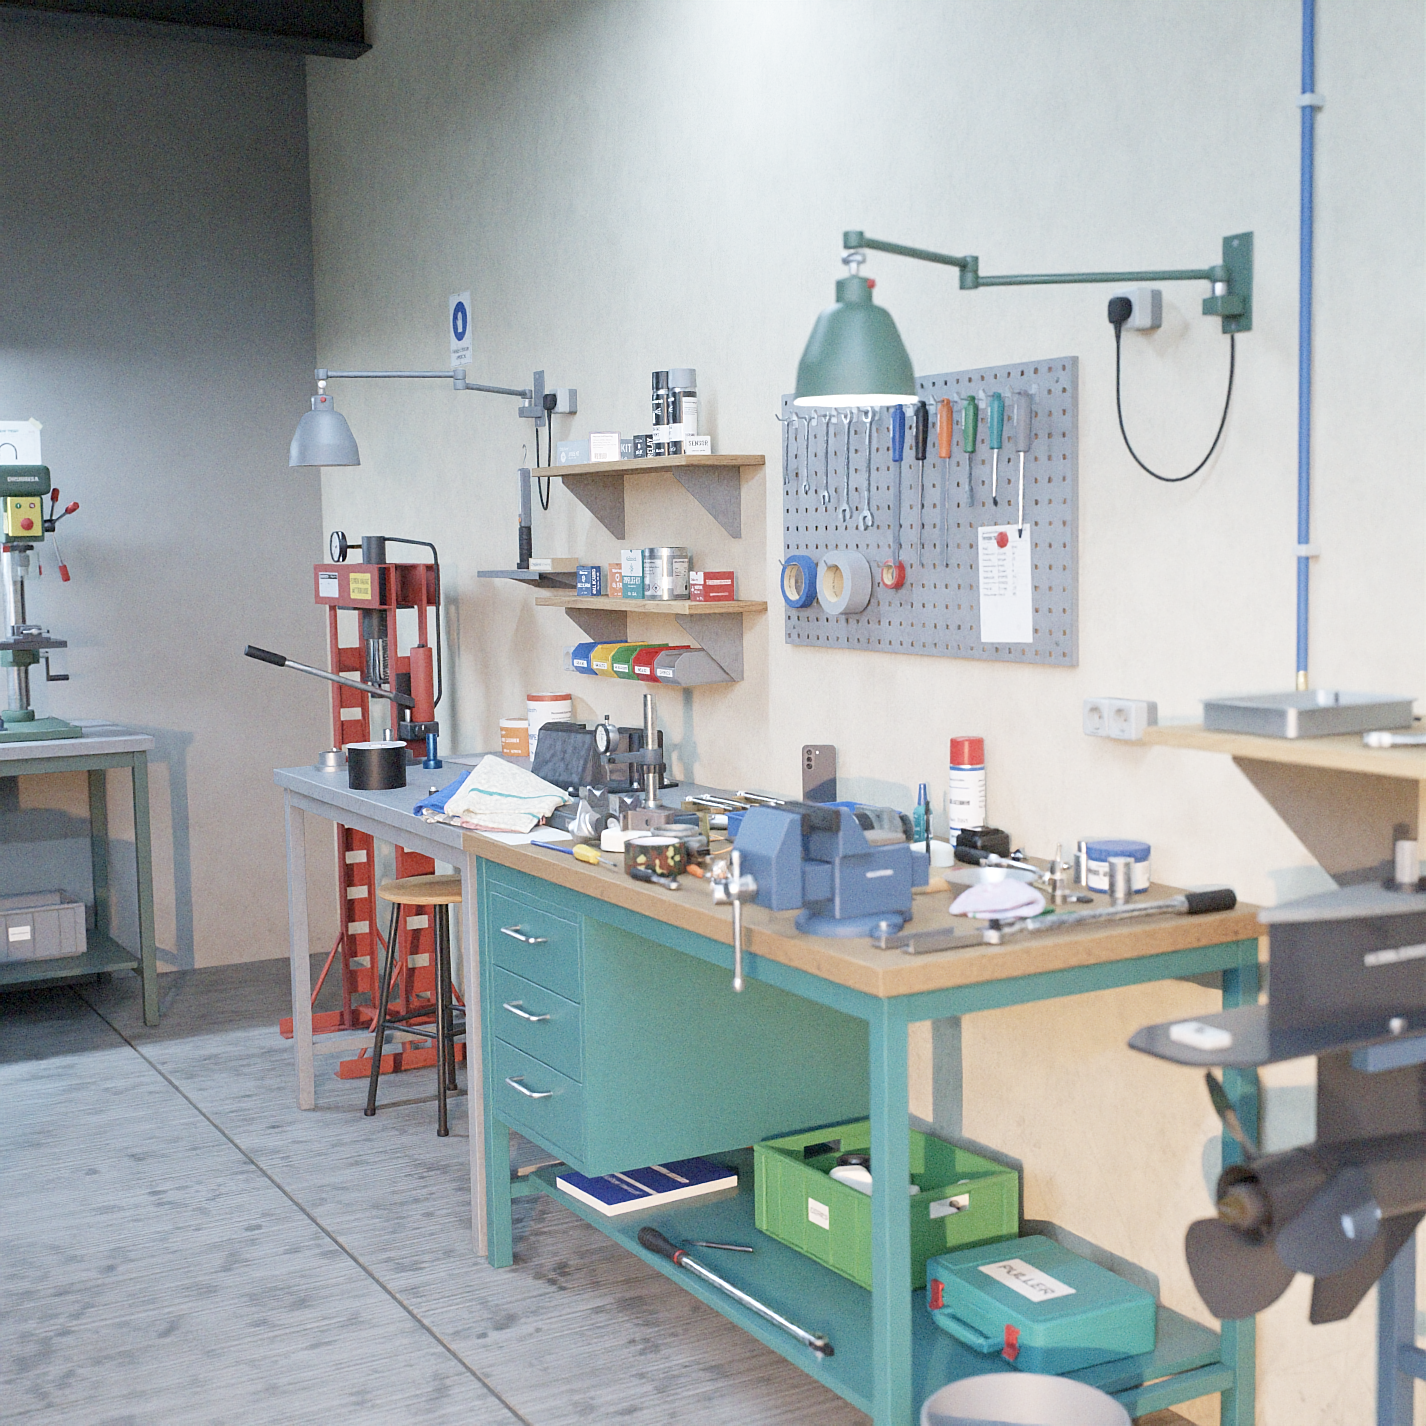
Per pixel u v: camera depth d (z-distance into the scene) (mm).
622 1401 3350
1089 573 3329
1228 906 2970
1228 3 2968
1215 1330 3171
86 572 6528
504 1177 3958
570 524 5124
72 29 5892
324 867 7011
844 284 2707
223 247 6676
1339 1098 2313
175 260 6599
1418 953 2311
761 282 4208
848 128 3882
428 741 4984
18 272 6354
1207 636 3090
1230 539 3033
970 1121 3727
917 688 3793
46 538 6456
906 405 3738
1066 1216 3490
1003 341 3494
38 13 5708
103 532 6546
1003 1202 3410
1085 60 3258
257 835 6881
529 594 5382
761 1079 3714
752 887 2797
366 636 5604
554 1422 3275
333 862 7027
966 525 3595
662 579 4402
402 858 5429
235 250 6697
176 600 6682
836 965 2719
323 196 6691
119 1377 3483
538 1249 4070
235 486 6755
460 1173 4564
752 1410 3306
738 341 4309
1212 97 3009
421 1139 4828
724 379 4373
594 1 4818
